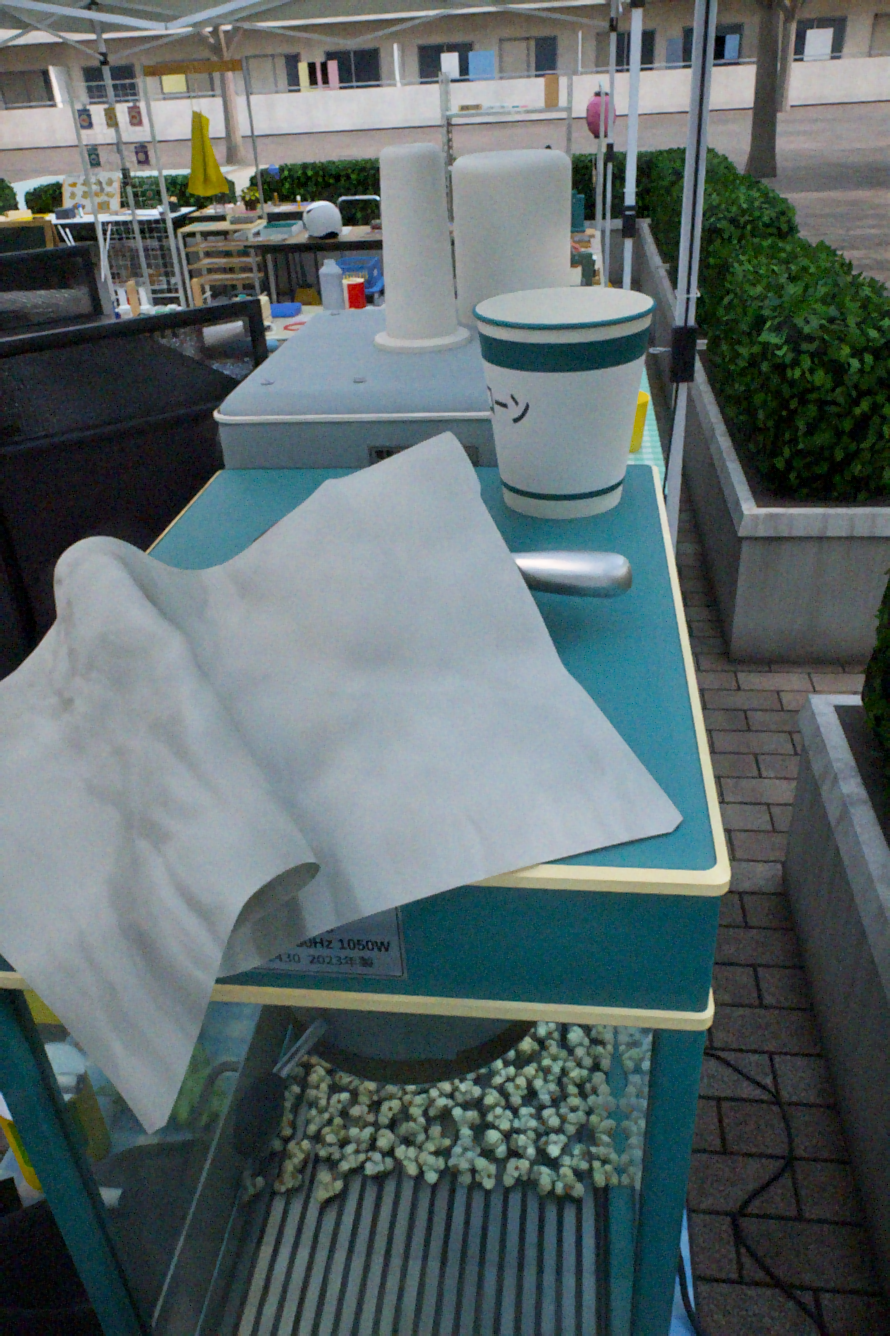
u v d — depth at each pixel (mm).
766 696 2733
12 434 1869
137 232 6409
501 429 585
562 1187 740
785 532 2659
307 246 5841
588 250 4990
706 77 1594
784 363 2551
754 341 2944
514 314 609
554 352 535
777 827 2271
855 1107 1552
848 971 1603
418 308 794
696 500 3752
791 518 2644
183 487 2069
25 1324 736
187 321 1940
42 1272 788
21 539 1932
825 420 2574
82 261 2873
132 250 8172
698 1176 1574
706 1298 1420
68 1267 794
